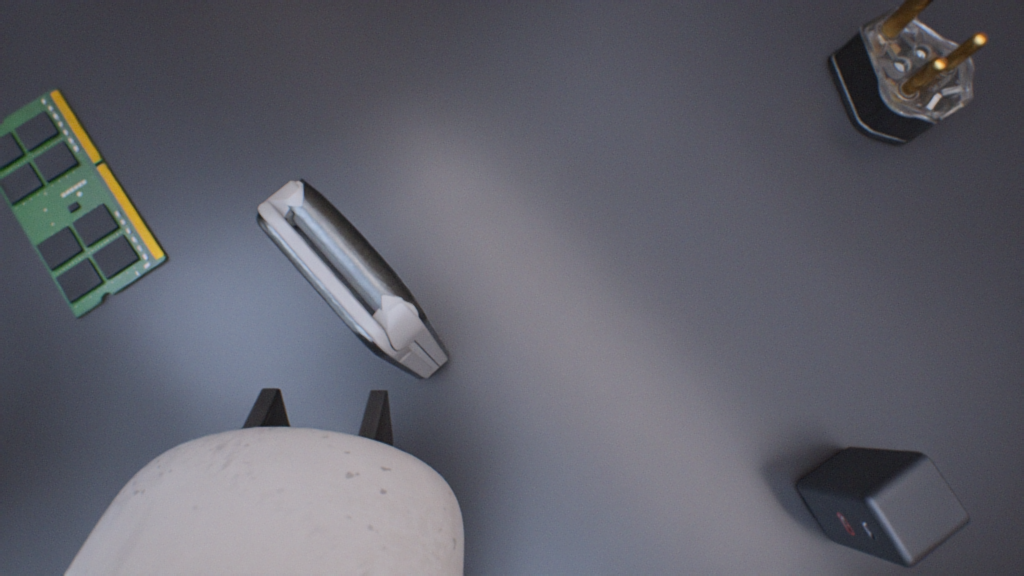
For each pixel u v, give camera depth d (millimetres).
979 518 252
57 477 237
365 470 113
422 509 114
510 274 265
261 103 276
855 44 278
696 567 243
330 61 282
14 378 244
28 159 262
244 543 95
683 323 264
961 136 291
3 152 261
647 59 291
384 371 253
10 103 270
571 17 294
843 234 277
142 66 277
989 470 257
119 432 242
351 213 267
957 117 294
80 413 243
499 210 271
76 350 248
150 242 257
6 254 255
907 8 256
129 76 275
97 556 97
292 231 153
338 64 282
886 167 285
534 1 295
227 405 247
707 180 279
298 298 258
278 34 284
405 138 276
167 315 253
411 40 287
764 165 282
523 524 243
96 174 263
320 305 257
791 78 293
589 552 242
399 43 286
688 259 270
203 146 270
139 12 283
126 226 258
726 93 289
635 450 251
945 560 248
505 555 240
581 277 266
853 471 227
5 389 243
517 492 245
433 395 252
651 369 259
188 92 275
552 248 268
